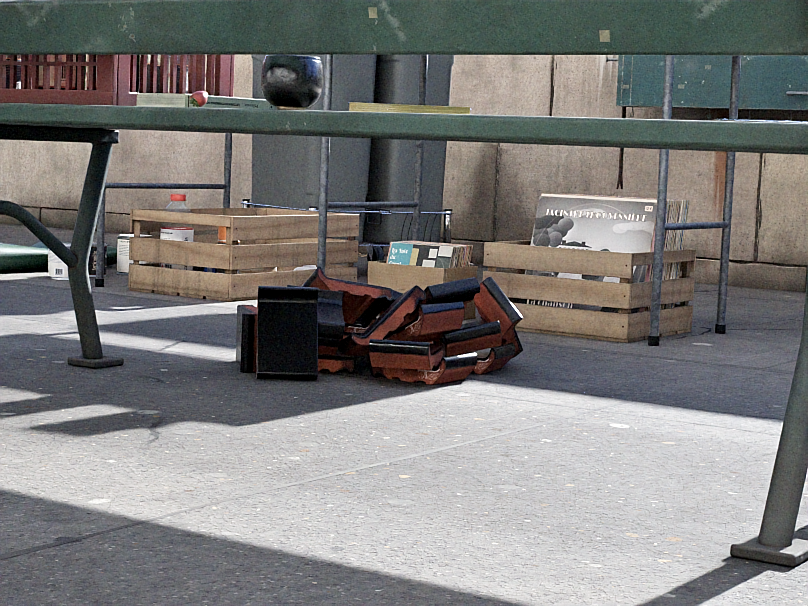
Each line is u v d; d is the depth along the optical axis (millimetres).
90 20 2255
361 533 1668
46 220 7130
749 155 5292
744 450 2250
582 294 3577
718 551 1654
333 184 4782
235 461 2020
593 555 1616
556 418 2460
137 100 2393
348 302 2990
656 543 1678
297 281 4298
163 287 4196
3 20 2352
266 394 2577
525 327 3663
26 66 2491
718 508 1862
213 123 2209
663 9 1768
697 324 4000
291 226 4255
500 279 3693
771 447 2283
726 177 3773
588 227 3758
